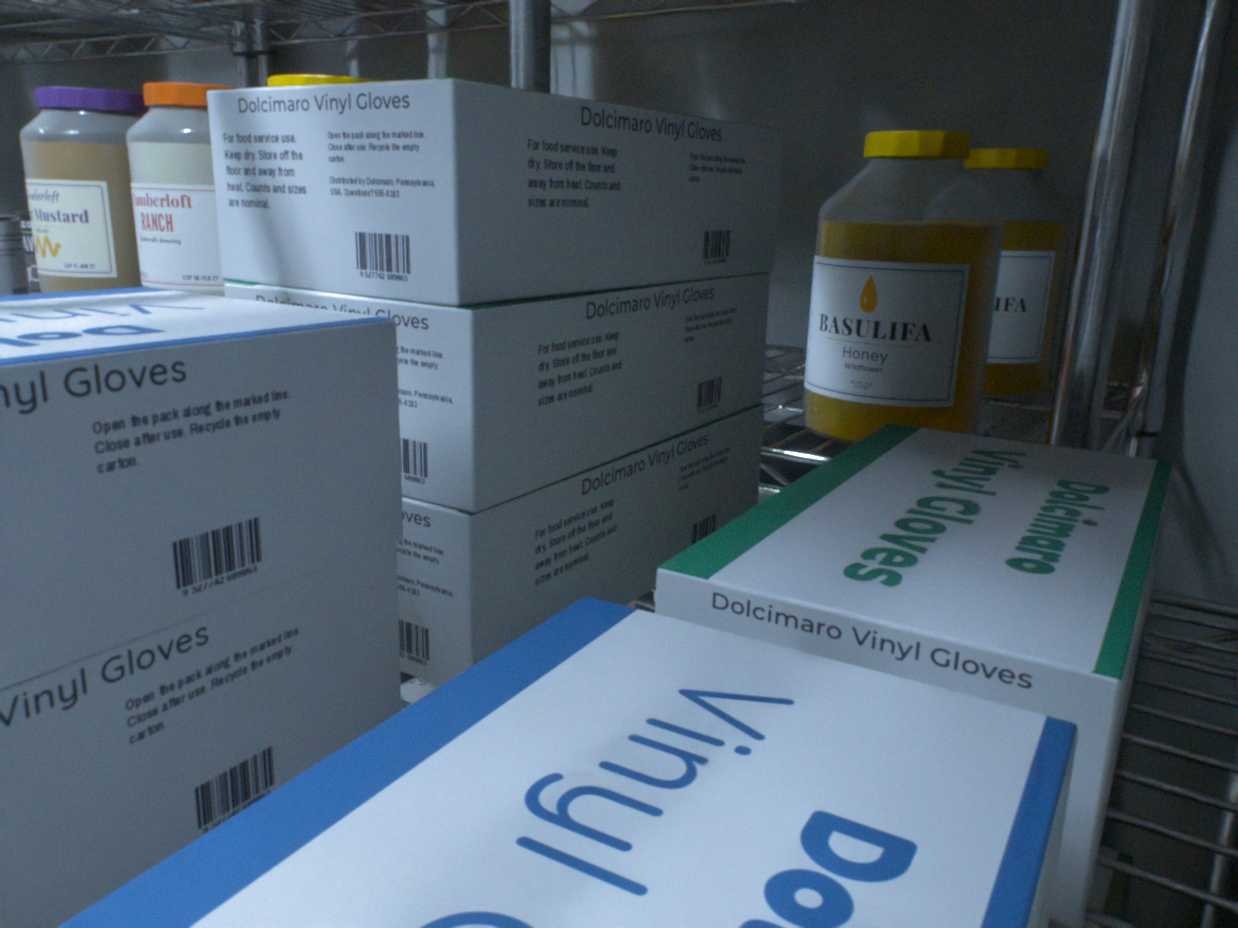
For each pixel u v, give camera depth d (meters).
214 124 0.370
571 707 0.212
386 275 0.336
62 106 1.069
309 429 0.271
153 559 0.238
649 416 0.429
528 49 0.592
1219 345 0.887
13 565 0.211
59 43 1.697
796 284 1.091
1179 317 0.899
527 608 0.373
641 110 0.388
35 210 1.093
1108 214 0.500
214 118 0.370
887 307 0.619
